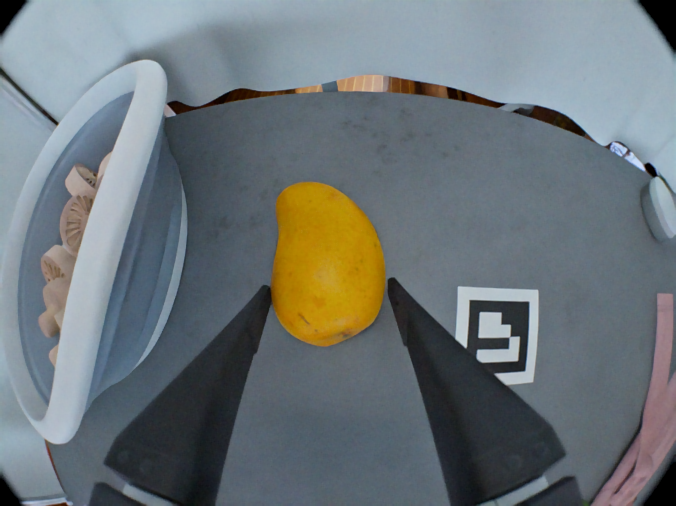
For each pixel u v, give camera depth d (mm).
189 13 156
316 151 229
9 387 145
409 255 191
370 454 154
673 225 100
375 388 168
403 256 191
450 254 186
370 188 210
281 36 190
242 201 227
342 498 144
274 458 162
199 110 283
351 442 159
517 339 159
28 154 217
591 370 133
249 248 213
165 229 169
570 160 187
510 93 201
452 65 202
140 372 198
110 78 163
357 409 166
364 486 146
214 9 153
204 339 197
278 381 180
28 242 190
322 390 174
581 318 149
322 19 176
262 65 228
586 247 163
